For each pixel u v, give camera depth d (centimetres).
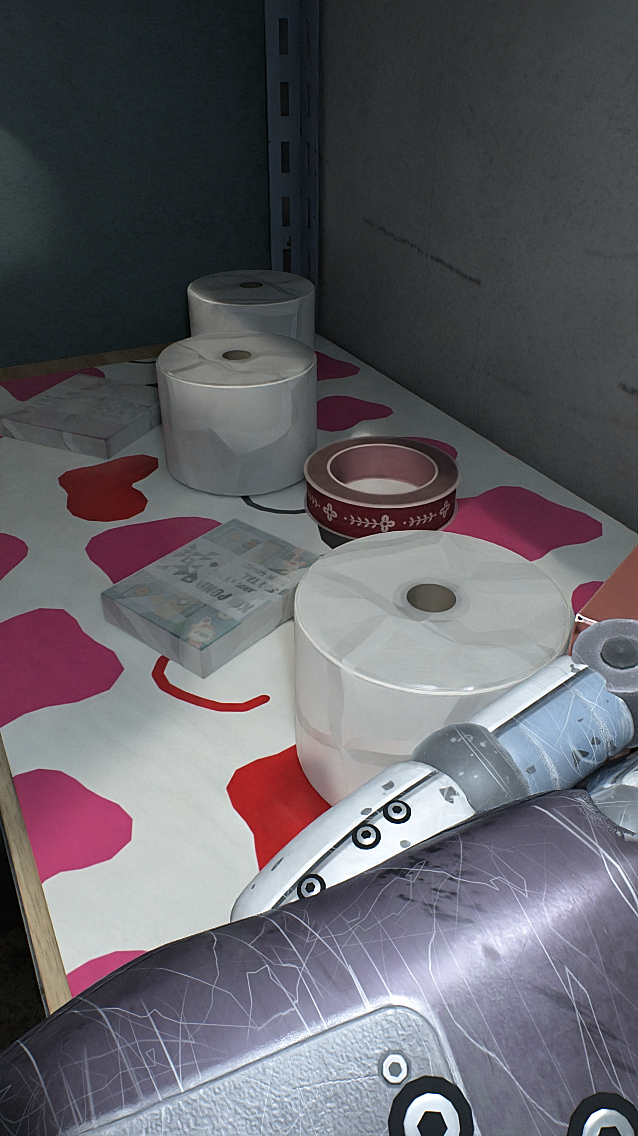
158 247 84.5
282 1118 7.8
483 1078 8.1
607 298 52.7
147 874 32.0
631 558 21.2
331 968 8.7
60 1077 8.2
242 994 8.6
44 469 60.4
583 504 56.6
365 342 81.4
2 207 76.2
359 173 74.8
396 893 9.2
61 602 46.7
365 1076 8.0
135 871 32.1
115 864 32.3
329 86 75.6
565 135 52.4
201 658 40.5
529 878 9.0
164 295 87.3
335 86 74.7
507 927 8.7
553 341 58.0
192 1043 8.3
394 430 66.5
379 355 79.6
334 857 10.1
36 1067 8.5
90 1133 7.7
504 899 8.9
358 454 58.2
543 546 52.0
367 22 68.0
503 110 56.7
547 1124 8.1
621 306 51.8
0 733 38.5
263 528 53.7
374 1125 7.8
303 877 9.9
